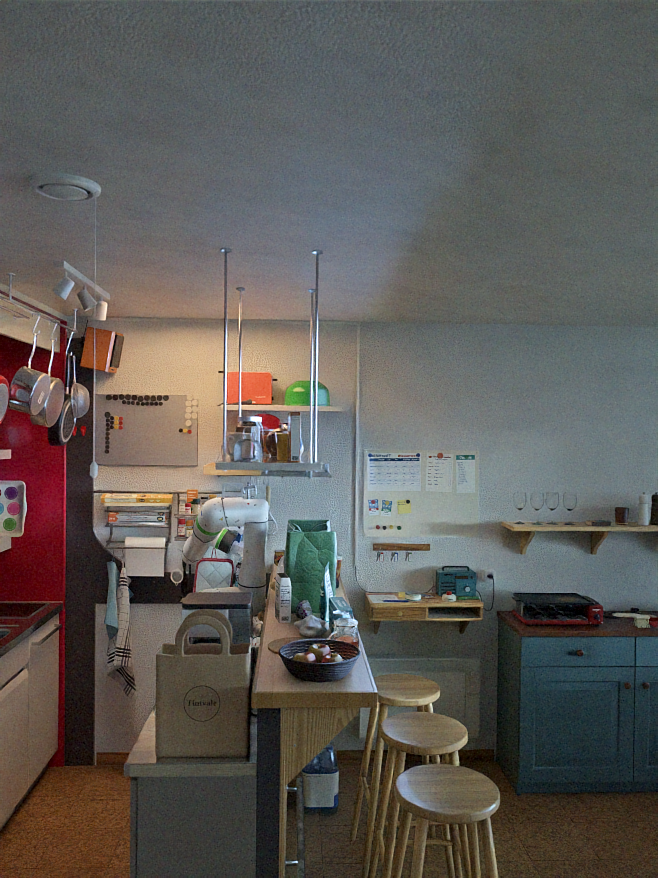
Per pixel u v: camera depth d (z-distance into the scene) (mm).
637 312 3607
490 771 3958
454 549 4053
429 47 1145
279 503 4005
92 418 3944
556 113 1376
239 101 1341
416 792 2189
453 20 1070
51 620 3807
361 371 4014
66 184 1806
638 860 3147
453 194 1851
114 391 3955
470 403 4044
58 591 3942
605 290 3064
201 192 1858
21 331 3365
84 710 3968
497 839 3296
